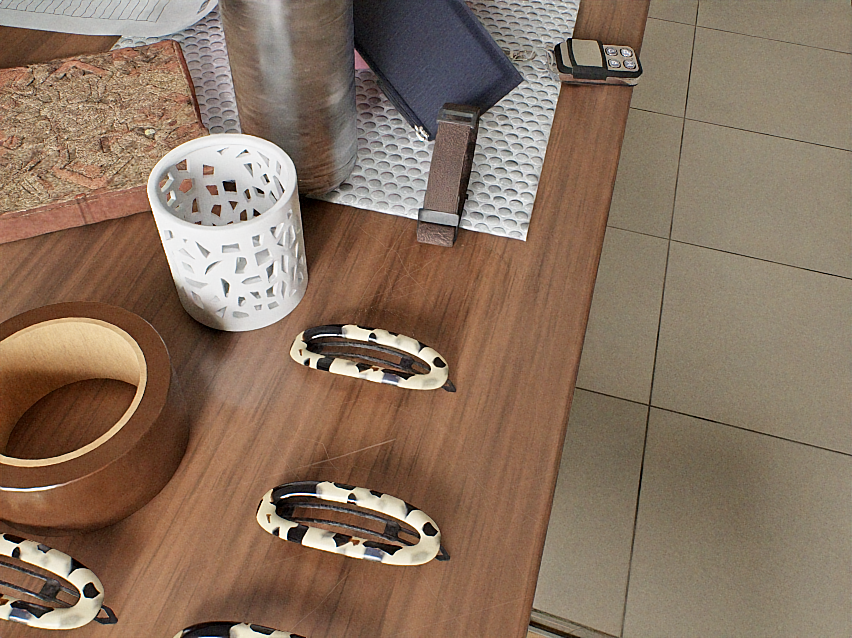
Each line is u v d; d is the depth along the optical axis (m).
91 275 0.479
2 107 0.535
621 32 0.669
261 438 0.415
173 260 0.437
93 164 0.502
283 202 0.410
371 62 0.548
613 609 1.121
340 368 0.425
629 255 1.551
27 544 0.357
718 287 1.508
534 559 0.381
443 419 0.427
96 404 0.424
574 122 0.591
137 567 0.370
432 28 0.553
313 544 0.365
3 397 0.400
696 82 1.919
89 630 0.352
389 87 0.550
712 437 1.302
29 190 0.485
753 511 1.223
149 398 0.372
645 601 1.130
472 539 0.385
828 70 1.973
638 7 0.695
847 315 1.478
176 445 0.394
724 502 1.231
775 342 1.431
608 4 0.696
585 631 0.672
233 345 0.451
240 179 0.464
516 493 0.402
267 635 0.337
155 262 0.488
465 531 0.388
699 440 1.298
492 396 0.437
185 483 0.398
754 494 1.241
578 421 1.311
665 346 1.415
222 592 0.365
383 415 0.427
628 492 1.235
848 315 1.478
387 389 0.437
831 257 1.570
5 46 0.621
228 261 0.412
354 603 0.364
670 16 2.099
